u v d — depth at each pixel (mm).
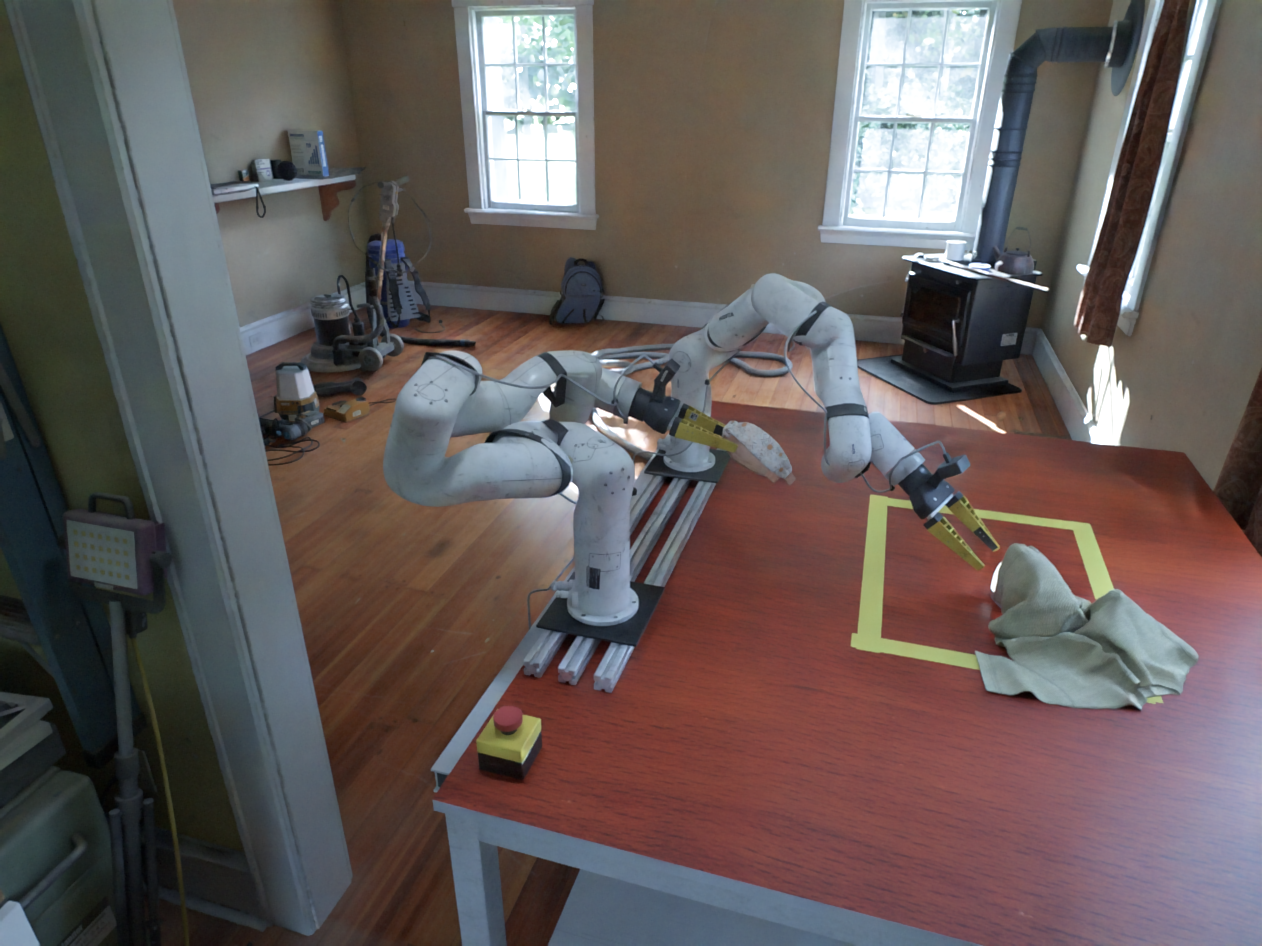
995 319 4759
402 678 2521
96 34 1039
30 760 1432
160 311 1185
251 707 1492
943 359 4945
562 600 1461
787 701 1279
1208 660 1376
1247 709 1268
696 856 1021
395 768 2191
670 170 5780
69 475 1402
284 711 1564
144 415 1267
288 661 1557
